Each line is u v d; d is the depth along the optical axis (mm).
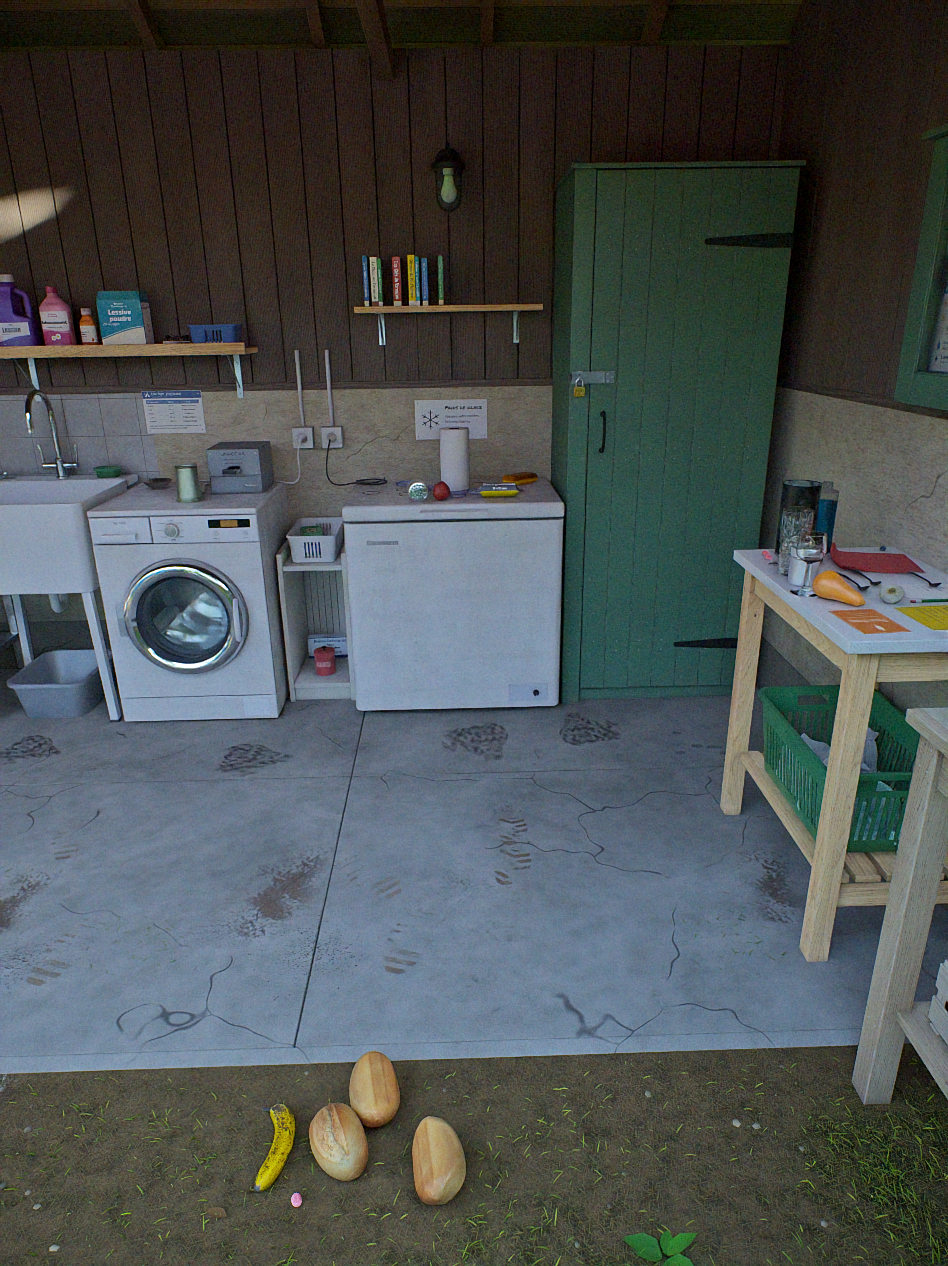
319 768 2882
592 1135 1584
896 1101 1642
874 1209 1445
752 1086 1679
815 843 1921
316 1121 1550
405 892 2248
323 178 3102
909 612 1825
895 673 1735
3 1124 1624
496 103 3031
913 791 1429
